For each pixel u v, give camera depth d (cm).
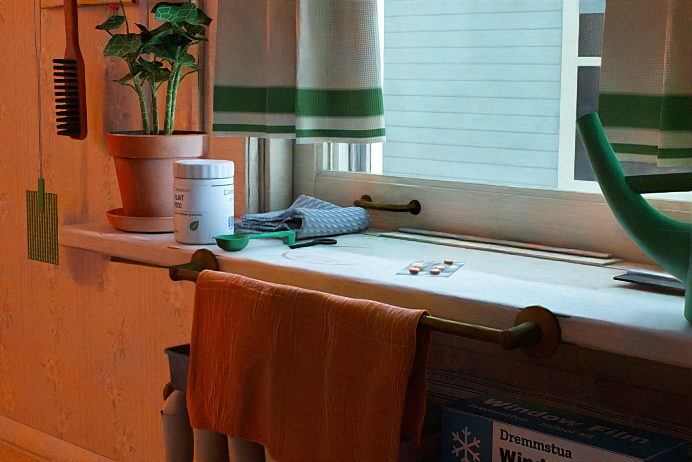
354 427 111.4
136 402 186.5
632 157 116.9
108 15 182.0
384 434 108.3
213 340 124.5
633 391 123.1
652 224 98.0
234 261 129.1
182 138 145.5
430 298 109.7
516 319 102.4
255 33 153.1
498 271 120.4
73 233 151.0
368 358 109.4
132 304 184.7
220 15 153.2
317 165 160.4
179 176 136.9
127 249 142.9
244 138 158.7
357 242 140.3
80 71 181.7
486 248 134.8
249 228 148.3
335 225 144.2
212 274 124.6
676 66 109.0
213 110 153.8
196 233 136.7
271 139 159.4
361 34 140.9
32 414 209.5
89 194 190.2
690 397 116.6
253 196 160.4
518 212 137.2
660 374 118.6
